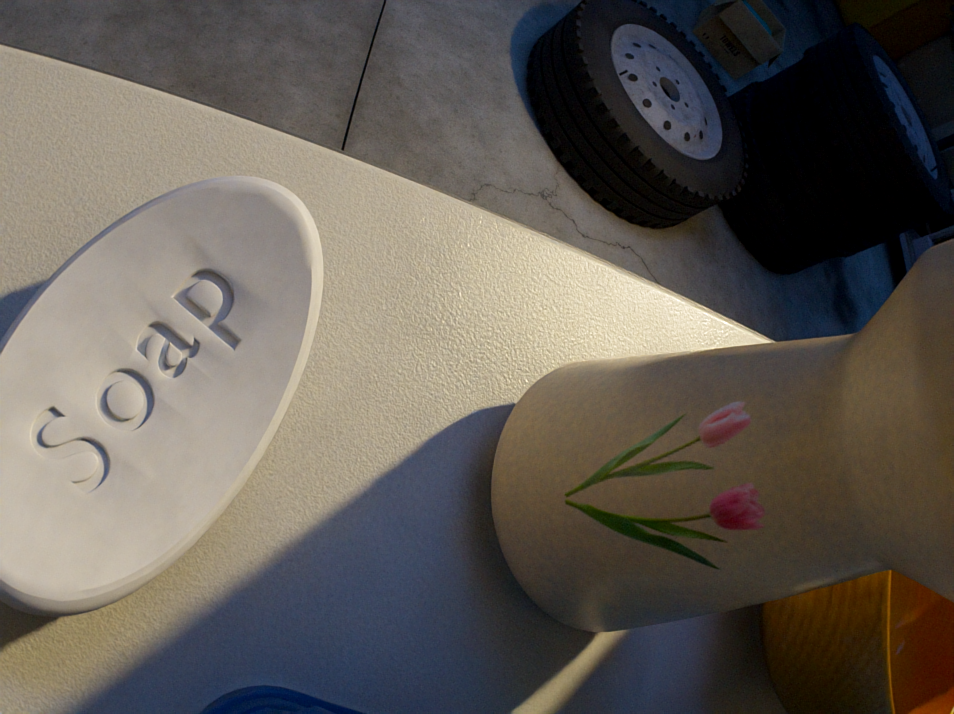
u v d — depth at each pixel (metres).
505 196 1.413
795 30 3.149
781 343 0.122
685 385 0.125
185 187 0.108
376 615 0.138
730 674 0.202
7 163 0.108
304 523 0.135
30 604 0.072
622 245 1.606
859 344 0.098
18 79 0.112
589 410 0.139
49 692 0.090
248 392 0.110
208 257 0.108
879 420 0.085
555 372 0.165
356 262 0.158
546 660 0.161
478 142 1.408
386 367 0.156
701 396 0.120
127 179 0.127
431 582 0.149
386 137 1.262
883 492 0.084
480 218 0.186
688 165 1.491
